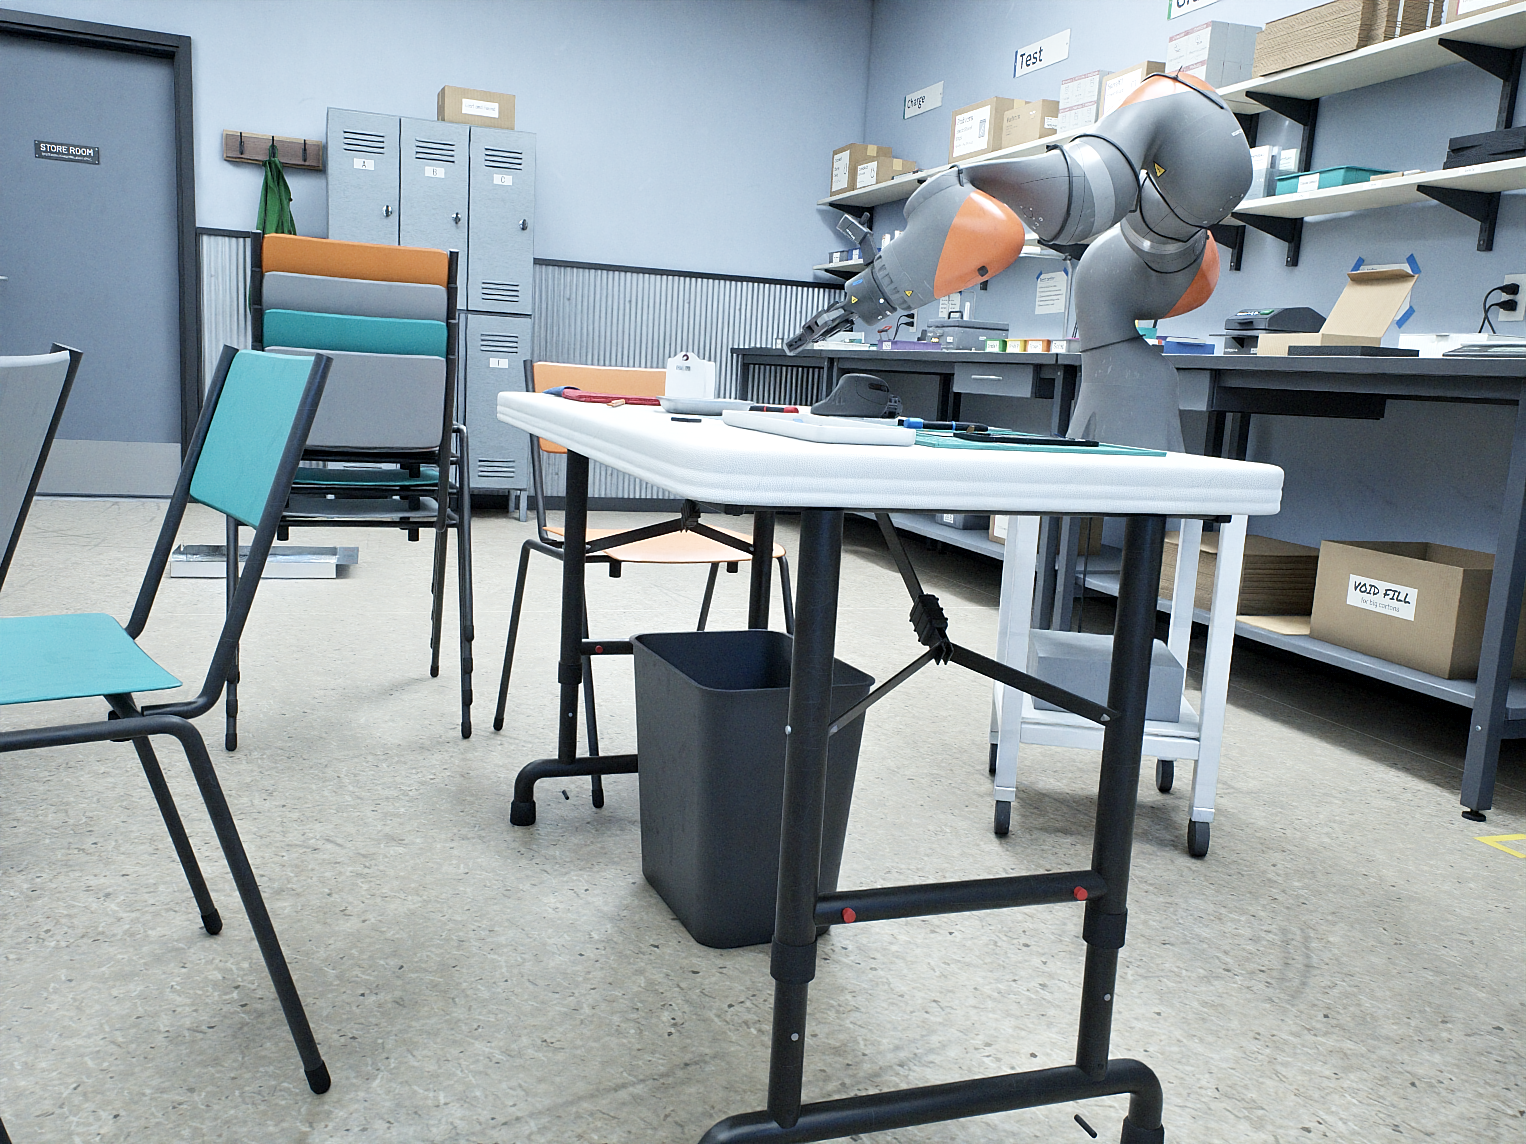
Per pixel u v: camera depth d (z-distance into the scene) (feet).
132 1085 4.603
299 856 6.674
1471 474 11.009
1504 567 8.188
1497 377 8.265
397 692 9.906
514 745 8.742
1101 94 14.693
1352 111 12.280
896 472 3.566
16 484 2.656
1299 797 8.664
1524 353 8.308
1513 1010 5.818
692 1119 4.567
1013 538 8.489
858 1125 4.047
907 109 21.230
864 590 15.809
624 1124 4.515
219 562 14.065
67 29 18.582
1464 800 8.462
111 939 5.676
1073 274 16.642
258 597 13.200
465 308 19.403
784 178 22.562
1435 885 7.246
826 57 22.464
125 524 17.556
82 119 19.220
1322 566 10.226
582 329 21.755
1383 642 9.626
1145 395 7.454
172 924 5.844
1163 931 6.386
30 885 6.177
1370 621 9.748
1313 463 12.692
